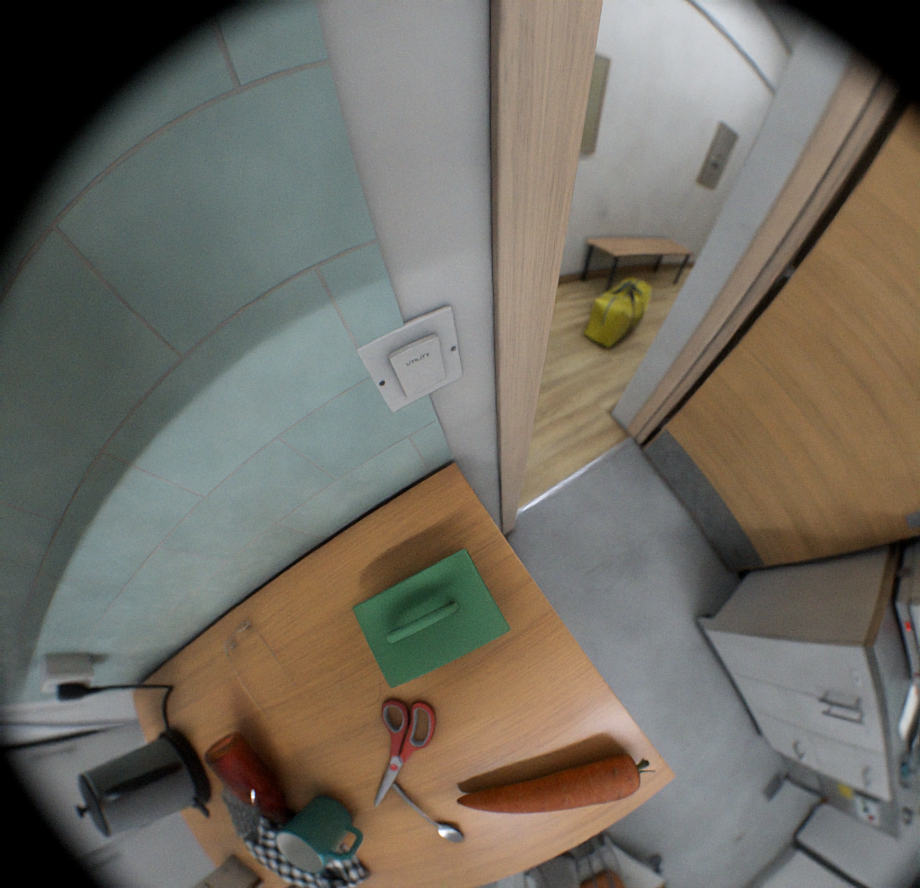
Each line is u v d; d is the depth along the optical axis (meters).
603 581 1.206
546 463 1.402
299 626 0.297
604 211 1.463
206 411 0.110
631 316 1.559
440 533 0.352
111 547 0.086
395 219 0.102
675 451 1.213
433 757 0.249
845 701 0.339
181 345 0.071
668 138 0.843
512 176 0.099
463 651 0.245
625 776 0.203
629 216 1.574
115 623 0.111
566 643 0.309
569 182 0.113
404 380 0.209
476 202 0.114
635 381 1.210
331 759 0.232
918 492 0.260
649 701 1.002
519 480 0.667
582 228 1.569
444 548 0.346
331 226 0.083
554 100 0.055
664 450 1.281
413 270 0.140
